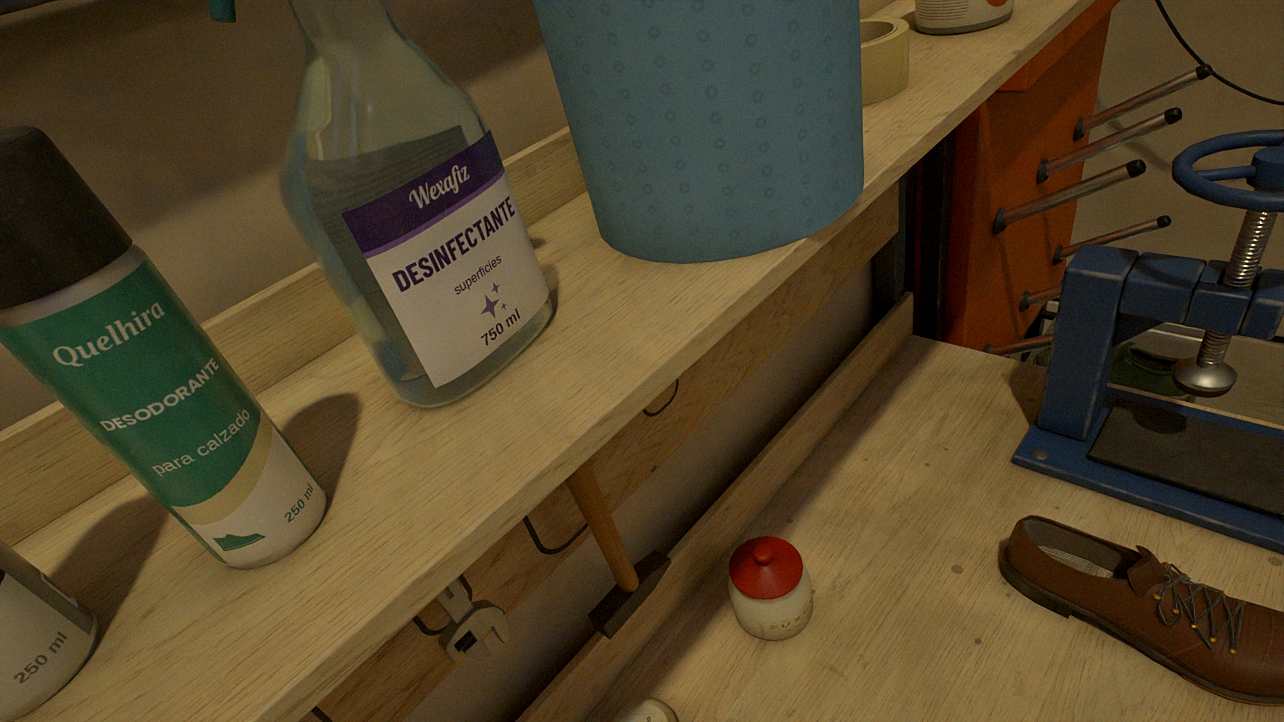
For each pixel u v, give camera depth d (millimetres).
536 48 559
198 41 395
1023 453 936
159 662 271
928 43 680
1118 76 1559
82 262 222
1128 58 1528
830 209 426
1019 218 1153
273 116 434
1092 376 862
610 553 639
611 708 800
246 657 263
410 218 312
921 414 1060
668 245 430
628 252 456
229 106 415
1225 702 668
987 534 871
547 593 768
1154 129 1131
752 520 966
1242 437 866
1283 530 772
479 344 361
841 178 423
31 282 214
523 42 549
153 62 383
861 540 905
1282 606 726
